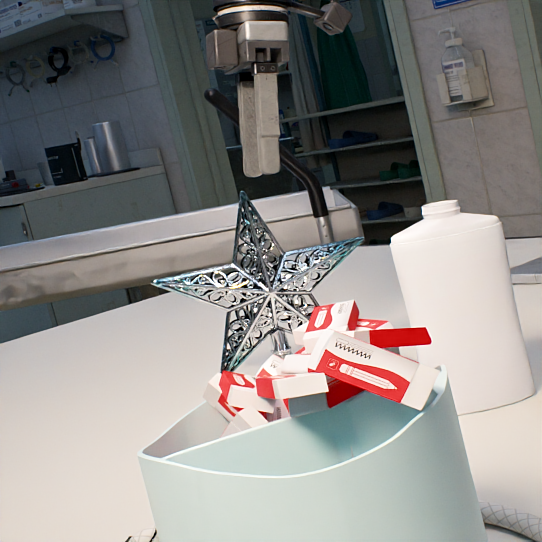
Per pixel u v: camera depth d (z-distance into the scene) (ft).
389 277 4.967
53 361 4.441
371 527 1.452
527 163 8.818
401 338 1.612
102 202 11.675
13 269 6.937
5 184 12.309
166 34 11.666
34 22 11.895
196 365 3.858
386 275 5.038
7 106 14.284
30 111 13.919
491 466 2.313
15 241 11.268
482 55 8.796
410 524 1.477
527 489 2.149
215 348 4.094
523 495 2.122
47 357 4.556
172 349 4.229
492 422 2.606
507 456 2.355
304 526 1.439
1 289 6.994
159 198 12.178
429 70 9.247
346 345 1.505
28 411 3.629
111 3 12.086
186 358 4.010
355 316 1.759
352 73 19.093
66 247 8.859
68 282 6.996
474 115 9.058
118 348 4.461
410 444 1.479
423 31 9.175
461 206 9.423
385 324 1.725
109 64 12.436
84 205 11.523
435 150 9.417
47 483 2.782
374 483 1.450
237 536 1.464
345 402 1.585
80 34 12.668
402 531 1.471
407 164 18.062
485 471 2.290
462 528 1.551
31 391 3.938
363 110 18.920
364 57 26.426
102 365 4.171
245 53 3.081
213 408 1.860
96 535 2.340
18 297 7.005
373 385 1.499
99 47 12.479
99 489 2.653
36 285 6.995
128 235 8.854
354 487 1.441
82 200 11.509
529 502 2.082
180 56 11.782
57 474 2.845
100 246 8.864
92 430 3.227
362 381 1.499
